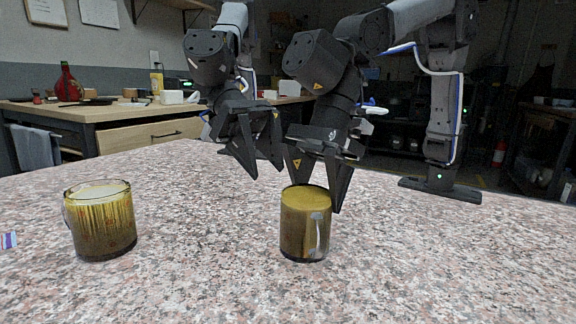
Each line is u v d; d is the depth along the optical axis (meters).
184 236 0.465
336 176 0.389
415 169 3.513
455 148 0.625
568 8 3.218
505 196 0.697
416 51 0.573
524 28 3.420
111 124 1.452
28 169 1.140
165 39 2.003
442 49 0.547
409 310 0.335
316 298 0.347
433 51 0.591
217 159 0.888
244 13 0.641
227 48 0.456
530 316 0.335
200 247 0.438
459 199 0.657
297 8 3.738
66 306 0.319
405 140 3.989
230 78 0.536
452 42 0.526
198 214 0.539
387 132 4.409
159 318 0.309
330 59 0.359
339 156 0.385
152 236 0.461
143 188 0.646
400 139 3.836
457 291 0.370
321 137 0.380
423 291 0.367
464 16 0.492
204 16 2.296
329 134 0.372
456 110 0.579
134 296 0.337
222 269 0.391
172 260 0.405
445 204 0.634
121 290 0.345
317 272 0.393
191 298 0.338
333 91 0.399
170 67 2.080
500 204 0.648
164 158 0.874
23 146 1.111
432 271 0.407
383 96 4.065
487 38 3.594
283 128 2.368
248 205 0.586
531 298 0.363
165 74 2.050
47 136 1.014
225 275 0.379
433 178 0.687
